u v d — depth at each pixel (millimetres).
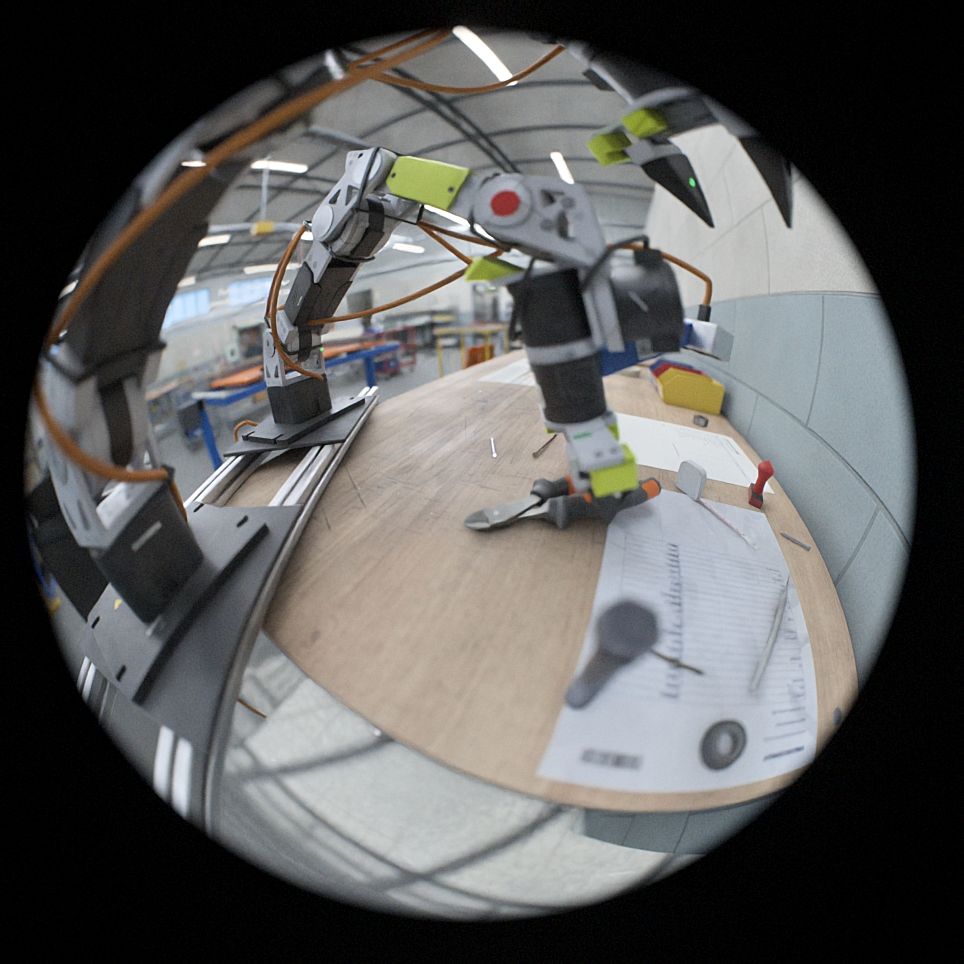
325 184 4046
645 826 163
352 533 250
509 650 155
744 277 357
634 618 85
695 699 103
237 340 4622
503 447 392
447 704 126
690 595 170
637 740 93
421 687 135
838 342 120
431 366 6144
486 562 220
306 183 3699
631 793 67
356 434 445
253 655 867
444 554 228
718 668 114
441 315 9015
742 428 447
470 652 155
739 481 297
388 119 2142
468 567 216
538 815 430
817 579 134
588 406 205
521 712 121
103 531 66
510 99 1748
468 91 81
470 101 1843
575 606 179
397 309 9561
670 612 162
